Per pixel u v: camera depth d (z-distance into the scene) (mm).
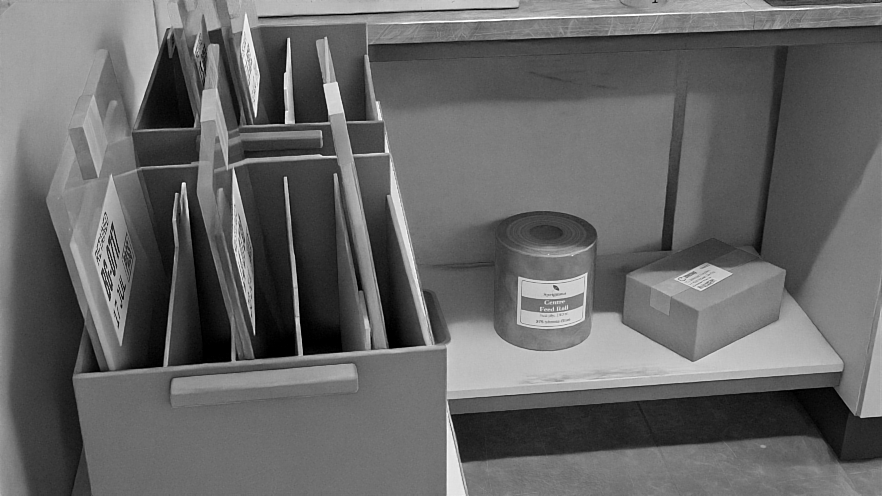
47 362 692
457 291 2426
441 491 638
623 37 1779
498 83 2391
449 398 2113
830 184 2213
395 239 787
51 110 743
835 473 2228
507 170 2479
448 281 2464
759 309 2262
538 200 2520
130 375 578
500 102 2410
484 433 2340
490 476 2220
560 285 2160
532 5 1774
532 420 2379
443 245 2539
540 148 2466
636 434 2337
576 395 2147
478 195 2497
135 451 597
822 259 2266
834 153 2189
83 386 576
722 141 2511
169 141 866
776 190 2468
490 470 2236
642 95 2442
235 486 616
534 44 1767
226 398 575
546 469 2239
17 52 662
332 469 621
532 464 2253
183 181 808
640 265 2527
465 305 2375
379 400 606
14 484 603
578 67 2397
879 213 2030
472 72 2374
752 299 2233
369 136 881
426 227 2515
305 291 859
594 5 1774
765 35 1806
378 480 628
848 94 2119
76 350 779
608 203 2544
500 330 2259
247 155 877
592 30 1734
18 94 659
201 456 605
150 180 804
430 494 638
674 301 2177
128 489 607
